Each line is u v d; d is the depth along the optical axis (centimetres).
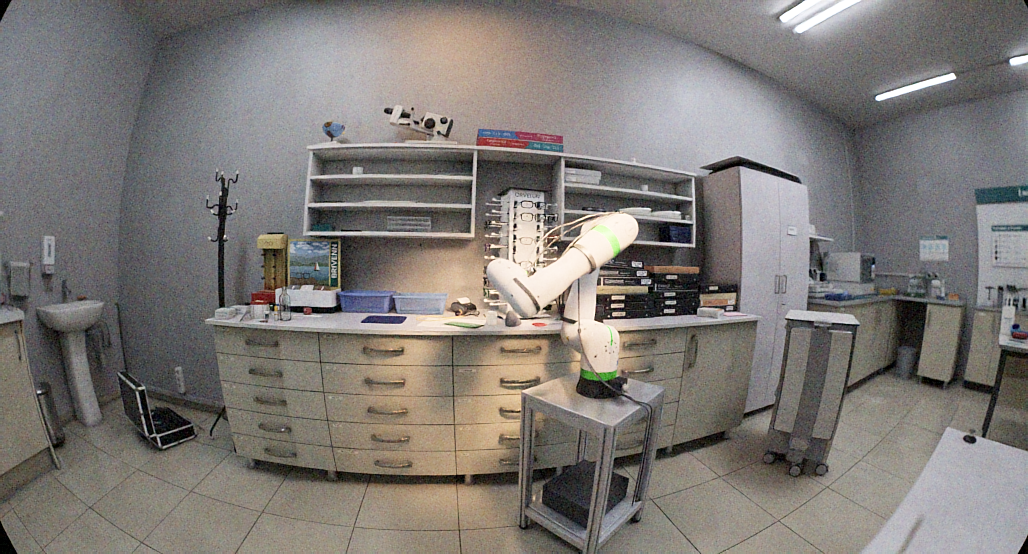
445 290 197.6
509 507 131.7
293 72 171.6
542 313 177.0
